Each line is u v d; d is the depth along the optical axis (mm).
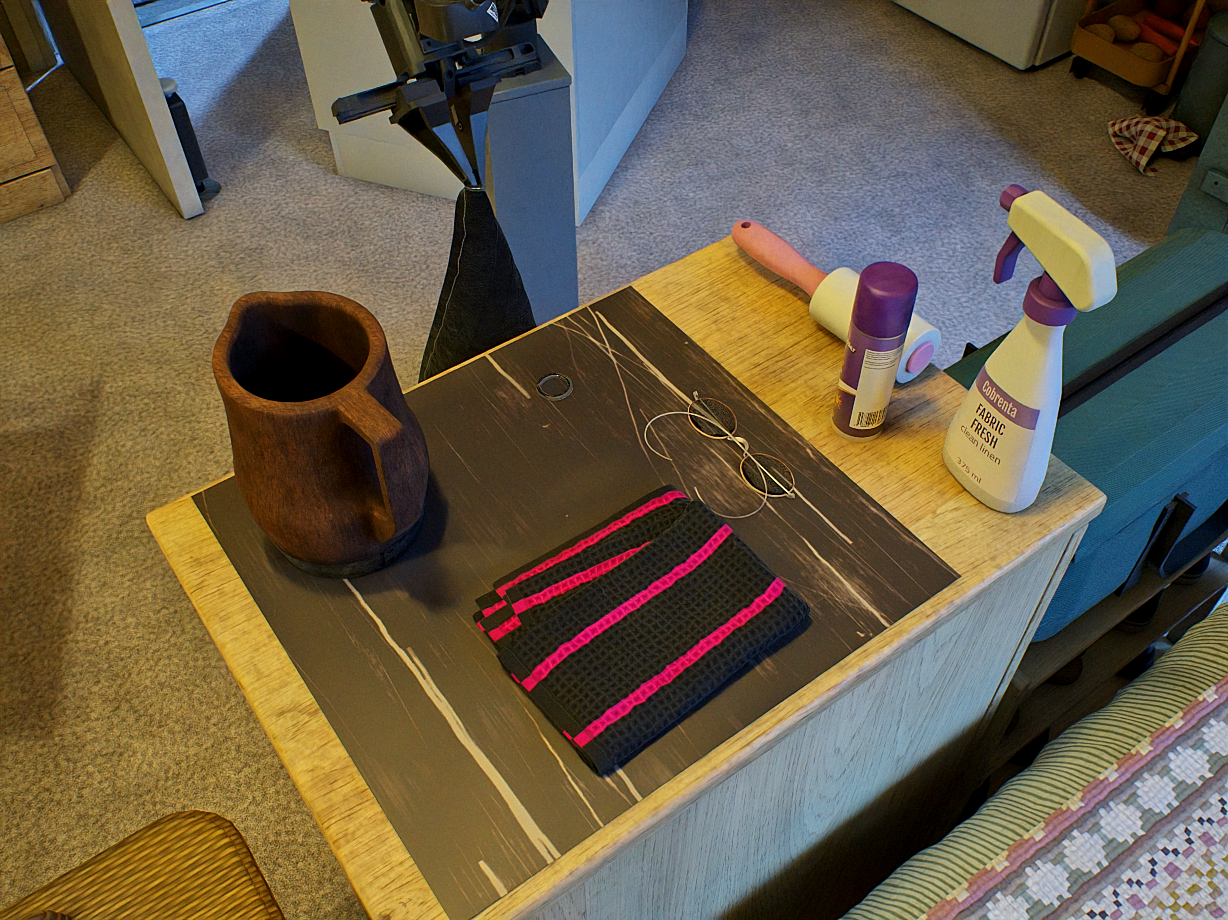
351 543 757
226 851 947
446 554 816
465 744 716
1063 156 2561
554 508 843
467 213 889
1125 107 2692
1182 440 1063
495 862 666
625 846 680
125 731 1631
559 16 2060
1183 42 2494
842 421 878
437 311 965
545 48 1274
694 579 776
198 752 1608
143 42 2144
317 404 678
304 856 1506
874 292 779
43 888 931
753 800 788
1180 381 1099
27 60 2824
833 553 812
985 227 2391
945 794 1196
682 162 2561
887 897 935
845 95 2741
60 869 1498
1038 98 2723
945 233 2379
